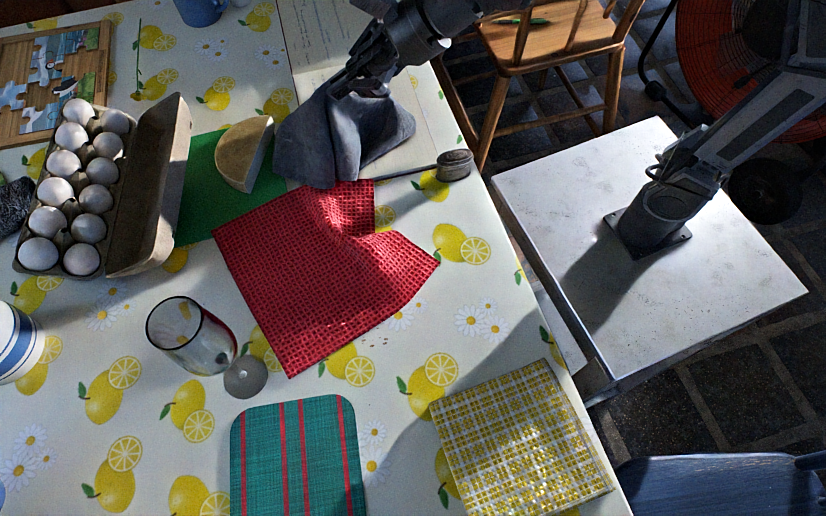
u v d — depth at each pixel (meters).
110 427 0.626
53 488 0.596
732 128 0.508
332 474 0.591
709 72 1.699
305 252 0.725
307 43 0.913
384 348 0.660
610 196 0.761
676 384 1.365
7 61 0.926
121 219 0.734
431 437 0.608
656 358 0.648
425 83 0.872
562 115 1.331
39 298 0.710
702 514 0.831
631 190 0.765
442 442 0.596
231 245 0.733
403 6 0.573
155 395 0.642
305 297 0.693
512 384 0.625
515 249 1.567
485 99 1.852
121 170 0.767
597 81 1.877
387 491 0.582
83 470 0.604
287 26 0.935
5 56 0.932
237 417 0.624
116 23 0.970
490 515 0.558
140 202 0.764
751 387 1.355
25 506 0.588
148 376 0.654
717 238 0.723
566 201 0.760
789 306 1.454
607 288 0.694
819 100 0.439
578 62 1.925
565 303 0.696
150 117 0.817
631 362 0.646
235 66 0.906
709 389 1.356
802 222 1.577
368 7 0.553
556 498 0.562
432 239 0.731
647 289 0.691
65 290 0.714
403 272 0.702
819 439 1.291
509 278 0.699
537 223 0.744
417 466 0.594
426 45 0.580
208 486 0.591
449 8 0.552
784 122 0.471
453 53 1.966
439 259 0.716
